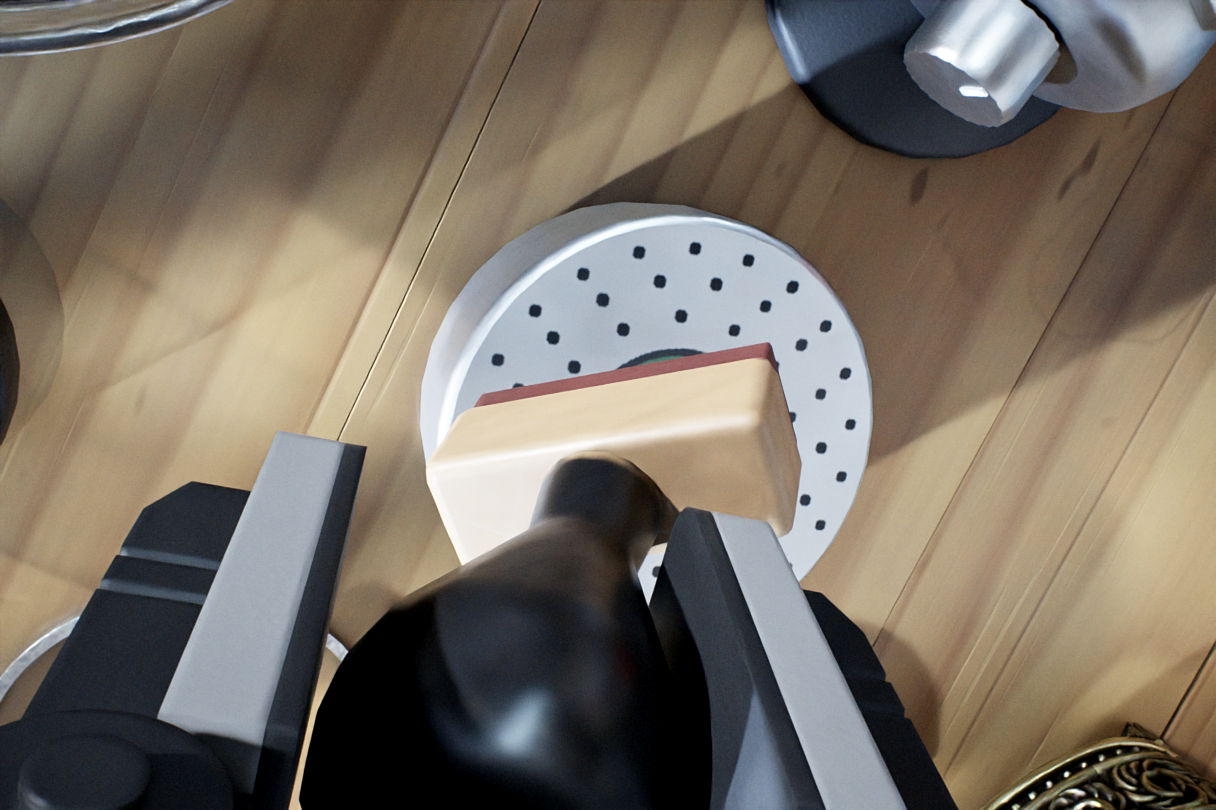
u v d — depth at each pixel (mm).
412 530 190
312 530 75
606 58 179
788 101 190
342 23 167
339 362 179
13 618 176
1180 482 236
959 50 155
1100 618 239
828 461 180
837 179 196
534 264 159
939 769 238
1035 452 223
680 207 172
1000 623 232
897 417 212
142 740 53
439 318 182
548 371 163
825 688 74
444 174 176
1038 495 226
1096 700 245
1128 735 241
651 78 182
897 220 201
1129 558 237
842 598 219
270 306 174
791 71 187
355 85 169
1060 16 152
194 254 169
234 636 63
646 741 74
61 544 175
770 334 172
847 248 200
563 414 111
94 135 161
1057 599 235
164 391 173
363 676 74
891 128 191
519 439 109
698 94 185
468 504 111
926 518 220
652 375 115
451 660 72
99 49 159
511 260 168
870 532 217
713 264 166
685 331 167
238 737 57
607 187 184
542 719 70
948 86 163
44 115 159
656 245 162
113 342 169
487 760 68
